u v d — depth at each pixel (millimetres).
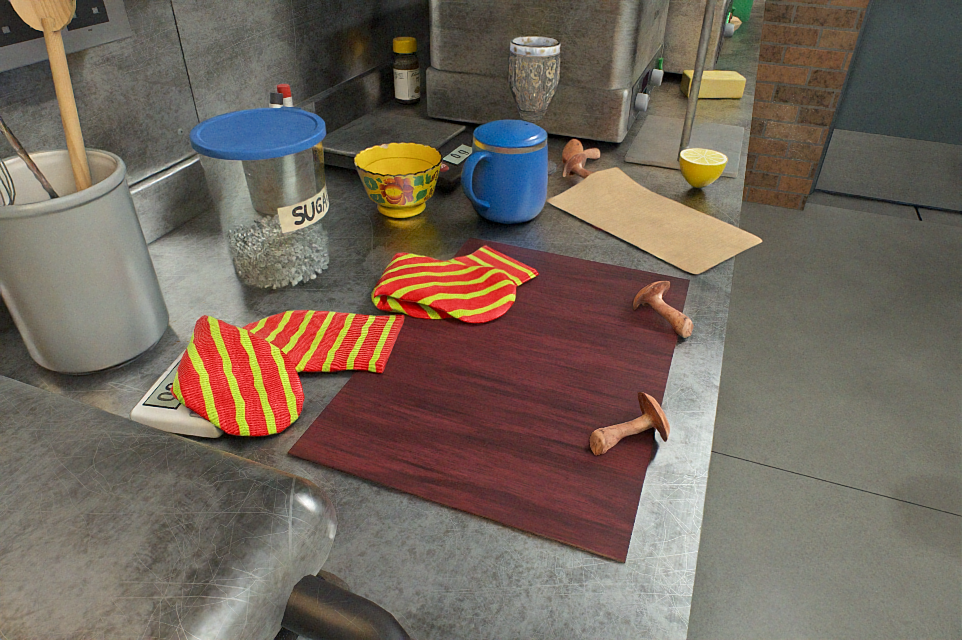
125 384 504
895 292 2319
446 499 414
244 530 255
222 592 234
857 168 2921
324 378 514
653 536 397
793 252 2550
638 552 387
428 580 370
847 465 1639
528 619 352
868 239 2651
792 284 2353
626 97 892
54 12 461
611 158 908
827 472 1619
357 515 407
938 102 2675
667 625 350
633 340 555
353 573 373
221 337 477
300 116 603
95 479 274
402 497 419
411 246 692
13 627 220
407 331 562
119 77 623
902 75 2670
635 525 403
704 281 642
